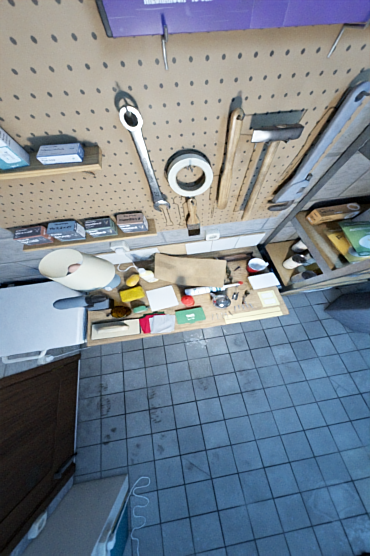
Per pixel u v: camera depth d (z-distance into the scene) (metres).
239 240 0.900
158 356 1.510
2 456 0.855
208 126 0.325
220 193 0.459
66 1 0.182
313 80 0.280
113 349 1.539
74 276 0.591
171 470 1.192
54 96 0.252
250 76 0.264
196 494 1.140
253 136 0.321
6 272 0.888
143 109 0.284
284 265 0.955
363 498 1.123
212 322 0.819
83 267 0.599
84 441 1.265
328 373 1.438
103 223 0.516
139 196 0.475
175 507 1.116
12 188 0.390
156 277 0.776
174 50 0.226
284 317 1.647
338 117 0.315
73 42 0.208
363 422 1.294
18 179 0.371
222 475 1.178
